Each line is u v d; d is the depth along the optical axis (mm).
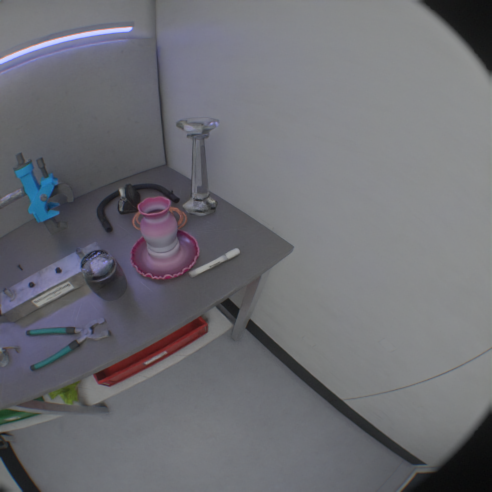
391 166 280
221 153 676
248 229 615
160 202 456
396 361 396
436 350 261
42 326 373
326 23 174
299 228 570
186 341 959
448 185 186
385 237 357
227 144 630
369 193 350
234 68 425
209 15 326
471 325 164
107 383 760
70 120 557
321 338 687
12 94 336
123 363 891
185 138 791
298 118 394
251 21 277
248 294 783
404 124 211
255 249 558
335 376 692
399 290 359
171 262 514
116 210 693
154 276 477
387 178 299
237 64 409
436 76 91
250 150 570
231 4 258
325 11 148
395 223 323
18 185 561
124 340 376
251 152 571
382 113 235
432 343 276
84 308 423
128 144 776
